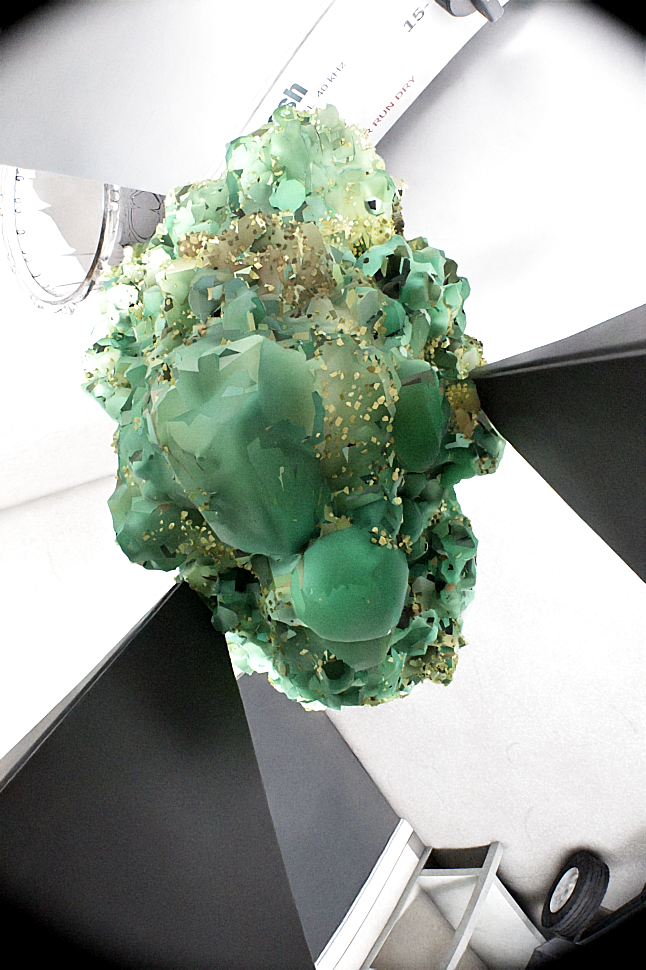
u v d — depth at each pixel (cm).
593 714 113.8
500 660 124.7
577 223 21.2
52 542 134.9
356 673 7.7
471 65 21.5
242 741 7.3
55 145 14.2
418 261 6.8
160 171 17.9
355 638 5.5
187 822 5.5
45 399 97.6
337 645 6.9
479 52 21.1
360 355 5.6
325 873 134.3
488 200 23.1
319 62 17.2
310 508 5.7
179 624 7.9
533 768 127.4
